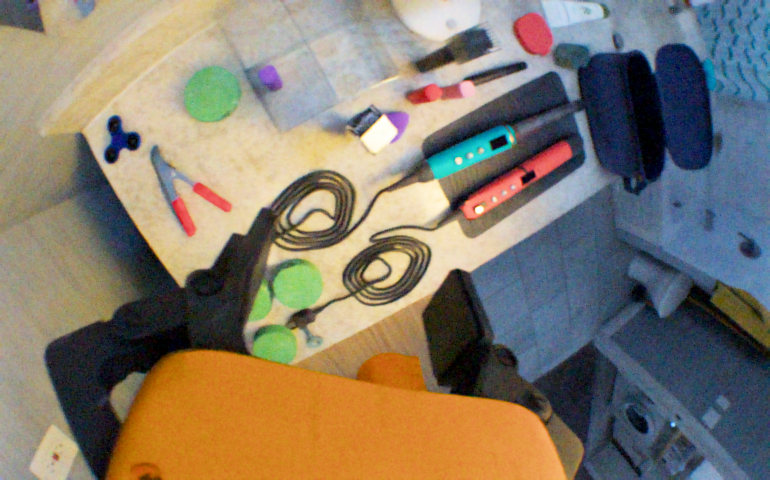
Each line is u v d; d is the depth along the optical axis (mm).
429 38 375
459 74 411
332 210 457
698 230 1237
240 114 379
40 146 270
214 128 379
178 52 323
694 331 1493
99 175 629
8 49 90
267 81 306
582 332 2017
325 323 528
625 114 378
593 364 2251
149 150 367
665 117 367
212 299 72
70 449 308
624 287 1955
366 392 61
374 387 63
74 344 50
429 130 437
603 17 370
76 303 502
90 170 542
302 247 470
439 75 407
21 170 264
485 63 409
